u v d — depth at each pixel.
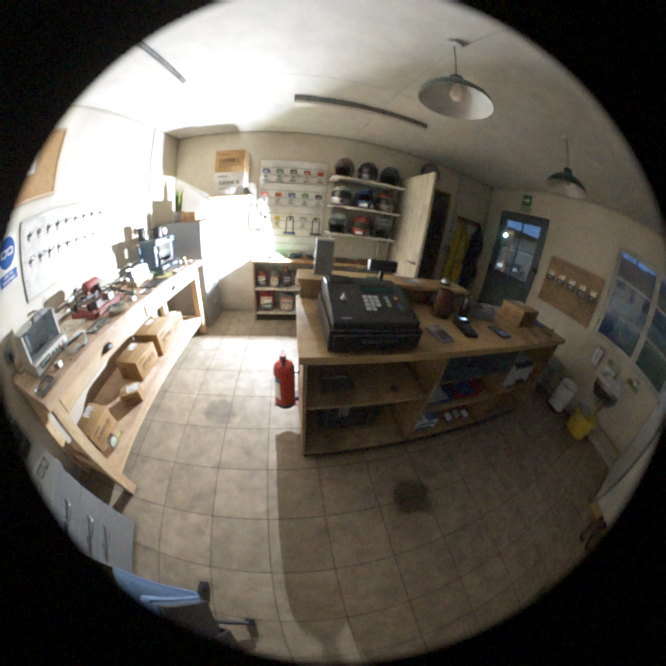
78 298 0.871
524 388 1.649
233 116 1.466
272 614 0.349
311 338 0.924
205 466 1.075
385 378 1.274
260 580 0.539
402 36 0.387
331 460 1.287
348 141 2.222
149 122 1.029
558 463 1.063
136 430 0.970
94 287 0.899
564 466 1.009
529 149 1.068
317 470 1.210
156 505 0.721
